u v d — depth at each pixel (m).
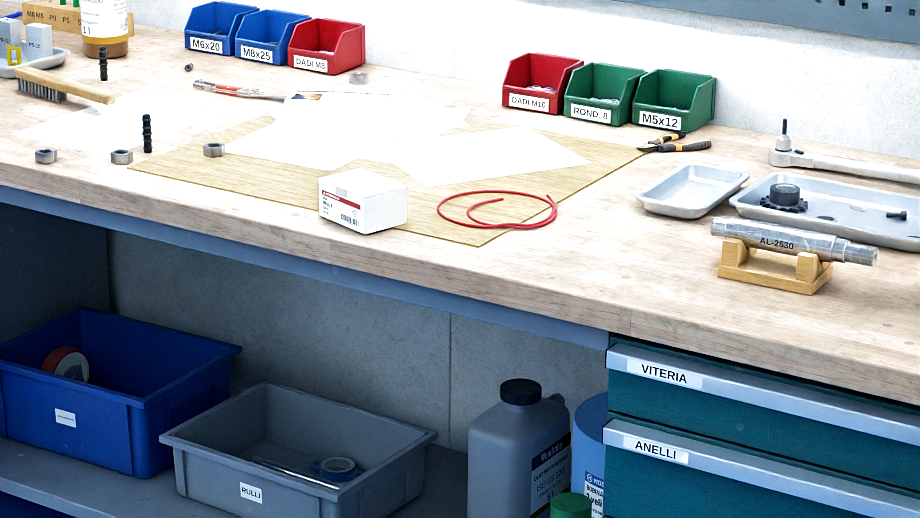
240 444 3.517
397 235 2.574
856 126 2.988
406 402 3.656
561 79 3.120
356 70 3.387
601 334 2.428
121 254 3.951
